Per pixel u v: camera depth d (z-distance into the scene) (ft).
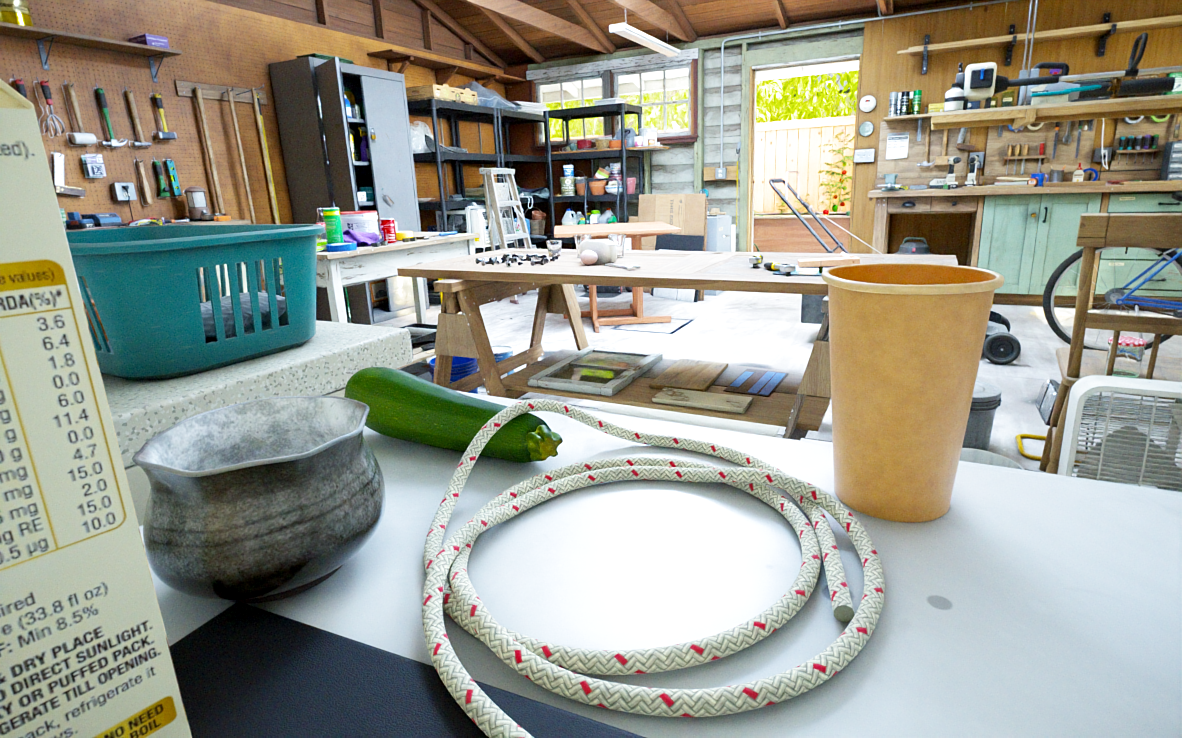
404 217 17.324
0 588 0.538
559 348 13.421
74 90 11.531
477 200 19.258
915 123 17.570
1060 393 6.830
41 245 0.531
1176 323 5.313
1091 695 0.747
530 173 23.596
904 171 17.975
